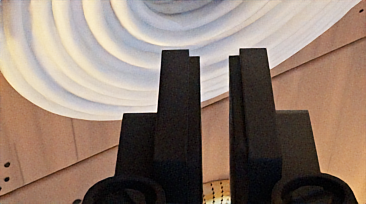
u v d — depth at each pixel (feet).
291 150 0.502
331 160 1.885
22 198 1.423
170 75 0.526
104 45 0.967
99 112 1.052
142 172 0.488
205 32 1.053
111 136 1.424
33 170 1.384
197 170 0.459
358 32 1.575
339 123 1.784
